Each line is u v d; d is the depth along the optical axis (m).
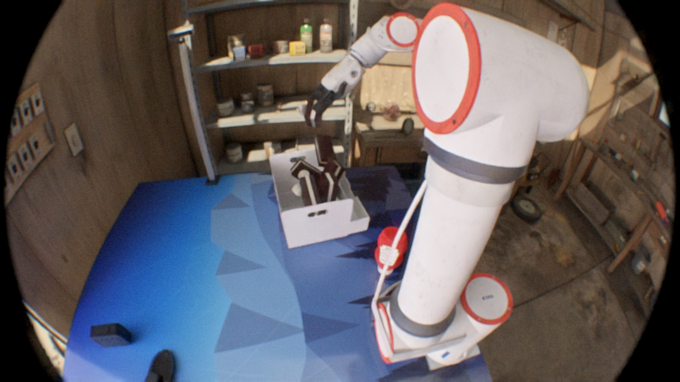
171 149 1.506
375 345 0.532
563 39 1.486
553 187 2.465
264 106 1.509
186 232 0.782
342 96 0.615
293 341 0.534
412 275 0.315
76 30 0.454
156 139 1.302
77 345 0.355
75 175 0.623
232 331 0.536
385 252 0.638
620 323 0.946
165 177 1.422
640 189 1.117
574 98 0.155
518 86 0.146
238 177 1.042
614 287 1.249
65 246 0.532
